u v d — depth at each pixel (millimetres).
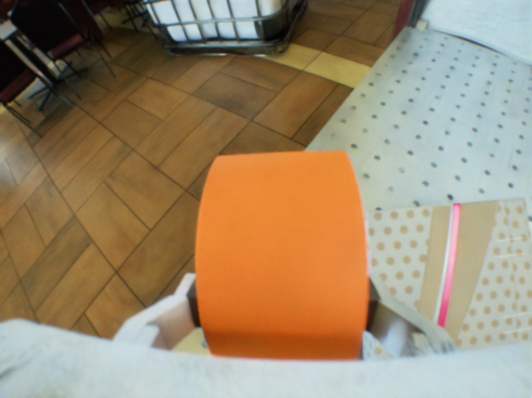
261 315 73
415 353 59
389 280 240
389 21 1823
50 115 2071
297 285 71
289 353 77
